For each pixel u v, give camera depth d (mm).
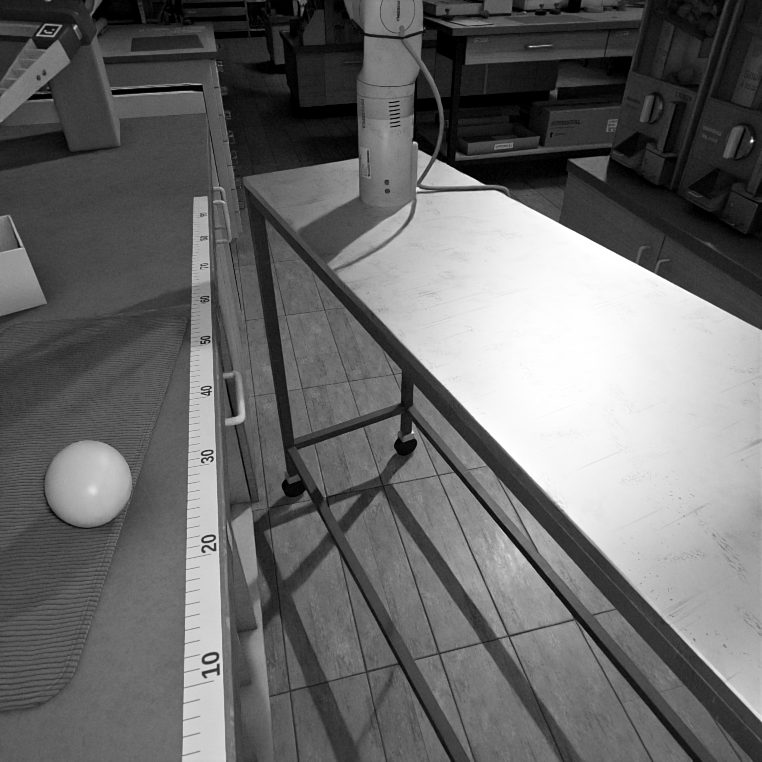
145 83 2393
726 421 554
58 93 1227
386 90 878
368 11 811
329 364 2168
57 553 454
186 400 605
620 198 1854
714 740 1155
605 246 1987
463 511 1615
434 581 1443
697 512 468
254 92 5847
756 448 525
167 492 506
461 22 3015
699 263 1583
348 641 1322
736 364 626
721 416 560
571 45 3089
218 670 383
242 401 727
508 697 1223
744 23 1545
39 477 518
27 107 1738
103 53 2357
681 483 493
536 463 512
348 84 4867
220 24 8687
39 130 1442
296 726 1182
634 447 527
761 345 654
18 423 575
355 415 1939
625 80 6158
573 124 3422
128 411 588
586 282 773
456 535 1552
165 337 695
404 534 1556
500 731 1172
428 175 1116
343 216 959
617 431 544
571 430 546
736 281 1471
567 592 1193
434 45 4826
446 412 613
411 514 1609
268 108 5313
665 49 1887
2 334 703
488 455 557
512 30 2946
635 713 1196
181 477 520
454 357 640
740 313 1474
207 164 1220
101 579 436
